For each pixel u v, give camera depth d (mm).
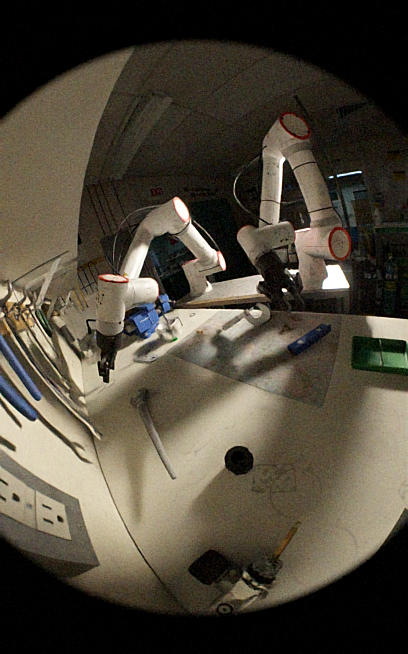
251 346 411
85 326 1601
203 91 507
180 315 854
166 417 308
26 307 238
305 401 222
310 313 426
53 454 137
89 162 956
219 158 1825
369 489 68
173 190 2096
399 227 630
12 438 86
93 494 140
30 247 220
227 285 995
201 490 162
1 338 102
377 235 1723
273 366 321
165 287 4435
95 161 990
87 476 167
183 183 2187
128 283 381
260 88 448
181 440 249
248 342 431
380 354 195
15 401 84
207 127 1034
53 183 120
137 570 53
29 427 128
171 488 174
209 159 1801
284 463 157
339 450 132
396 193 984
